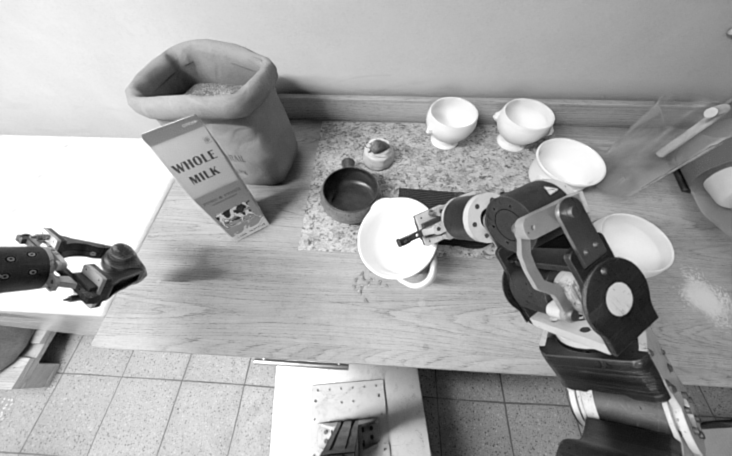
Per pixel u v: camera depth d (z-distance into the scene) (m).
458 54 0.600
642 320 0.203
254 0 0.532
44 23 0.591
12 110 0.815
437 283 0.510
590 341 0.216
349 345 0.458
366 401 0.750
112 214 0.638
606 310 0.196
